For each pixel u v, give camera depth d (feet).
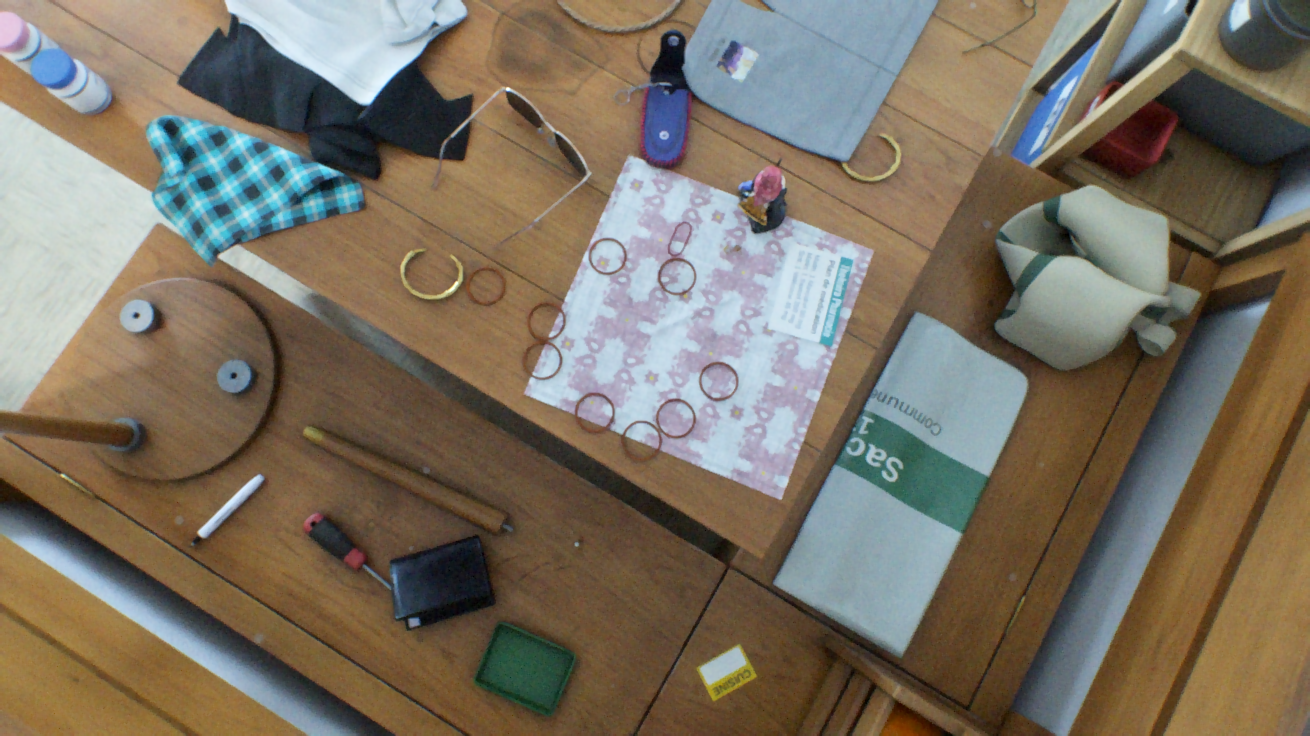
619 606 3.574
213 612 3.556
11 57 2.810
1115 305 3.372
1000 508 3.661
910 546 3.561
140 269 3.823
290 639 3.539
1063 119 4.134
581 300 2.832
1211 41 3.028
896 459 3.611
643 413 2.765
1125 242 3.425
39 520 3.858
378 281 2.842
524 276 2.849
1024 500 3.668
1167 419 3.892
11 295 5.339
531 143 2.936
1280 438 2.879
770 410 2.770
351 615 3.558
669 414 2.765
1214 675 2.549
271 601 3.566
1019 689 3.811
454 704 3.498
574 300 2.832
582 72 2.986
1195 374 3.880
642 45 3.006
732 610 3.574
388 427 3.703
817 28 3.009
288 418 3.706
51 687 2.440
